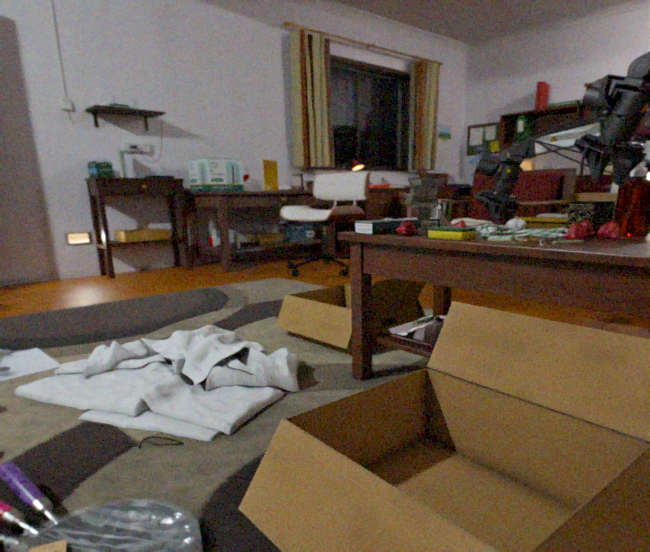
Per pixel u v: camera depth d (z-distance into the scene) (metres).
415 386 1.061
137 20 3.409
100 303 2.563
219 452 1.070
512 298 2.584
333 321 1.688
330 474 0.719
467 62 5.835
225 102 3.934
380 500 0.647
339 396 1.351
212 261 4.100
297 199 3.855
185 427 1.170
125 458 1.053
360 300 1.397
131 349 1.588
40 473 1.002
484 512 0.859
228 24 3.840
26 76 3.050
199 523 0.843
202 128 3.845
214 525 0.838
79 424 1.212
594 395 0.829
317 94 4.323
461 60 5.769
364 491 0.669
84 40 3.221
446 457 1.033
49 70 3.123
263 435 1.141
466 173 6.108
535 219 2.609
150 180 3.404
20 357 1.715
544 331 0.928
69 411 1.286
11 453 1.081
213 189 3.505
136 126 3.523
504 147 5.663
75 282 3.234
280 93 4.250
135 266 3.689
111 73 3.359
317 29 4.386
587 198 3.128
